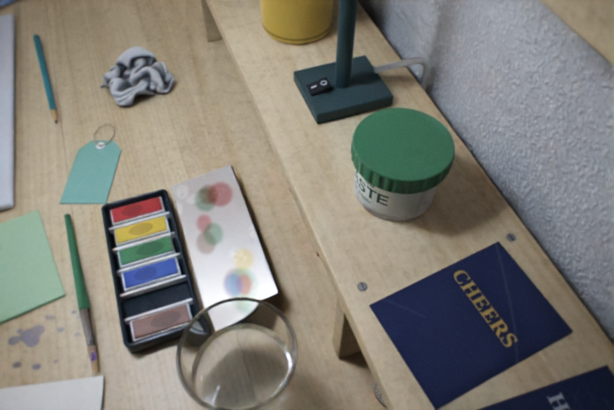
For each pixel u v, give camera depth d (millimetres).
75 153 559
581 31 175
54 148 563
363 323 340
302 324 446
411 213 380
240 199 493
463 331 336
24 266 473
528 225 418
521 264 367
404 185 347
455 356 327
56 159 554
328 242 376
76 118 591
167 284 459
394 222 387
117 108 601
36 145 565
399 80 483
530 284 355
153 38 680
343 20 406
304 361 427
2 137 559
